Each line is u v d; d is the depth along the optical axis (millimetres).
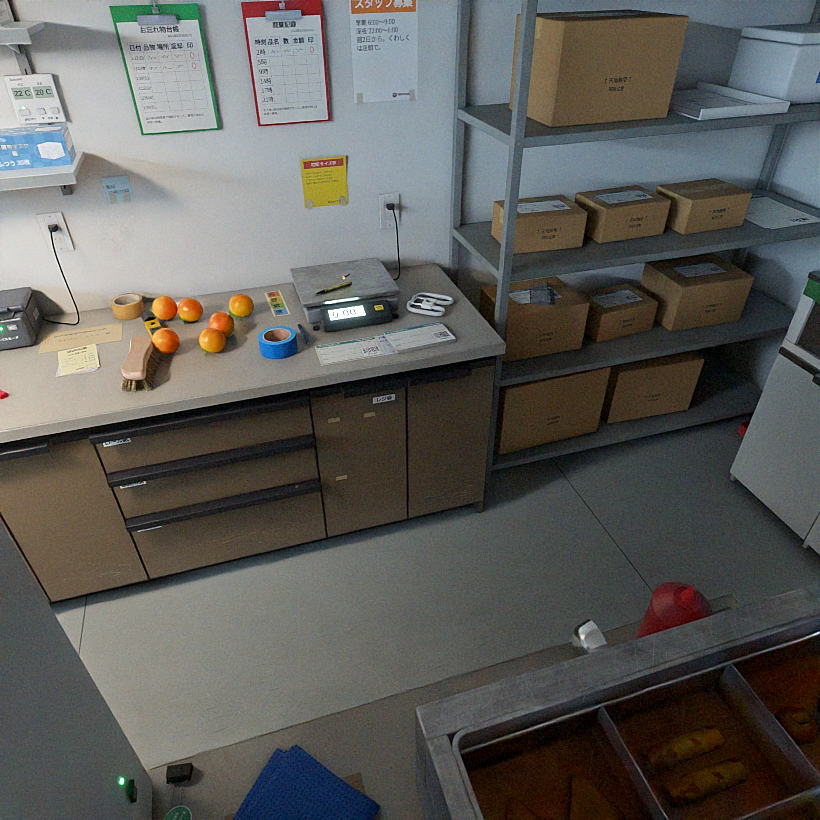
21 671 517
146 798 797
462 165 2110
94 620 1982
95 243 1939
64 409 1597
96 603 2034
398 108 1975
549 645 1891
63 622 1977
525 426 2382
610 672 737
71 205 1858
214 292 2144
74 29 1623
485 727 687
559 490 2436
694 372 2531
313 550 2205
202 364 1766
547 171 2253
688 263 2466
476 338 1867
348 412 1856
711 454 2599
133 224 1940
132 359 1672
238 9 1702
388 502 2132
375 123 1980
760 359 2808
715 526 2273
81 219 1888
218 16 1698
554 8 1941
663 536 2238
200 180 1924
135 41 1662
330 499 2041
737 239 2113
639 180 2388
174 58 1710
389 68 1899
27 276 1935
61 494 1723
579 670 739
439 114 2023
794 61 1889
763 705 727
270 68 1793
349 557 2177
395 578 2101
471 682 963
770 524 2278
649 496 2403
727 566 2125
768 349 2755
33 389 1674
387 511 2156
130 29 1643
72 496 1737
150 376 1719
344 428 1887
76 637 1933
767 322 2455
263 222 2056
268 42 1753
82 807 589
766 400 2202
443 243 2295
